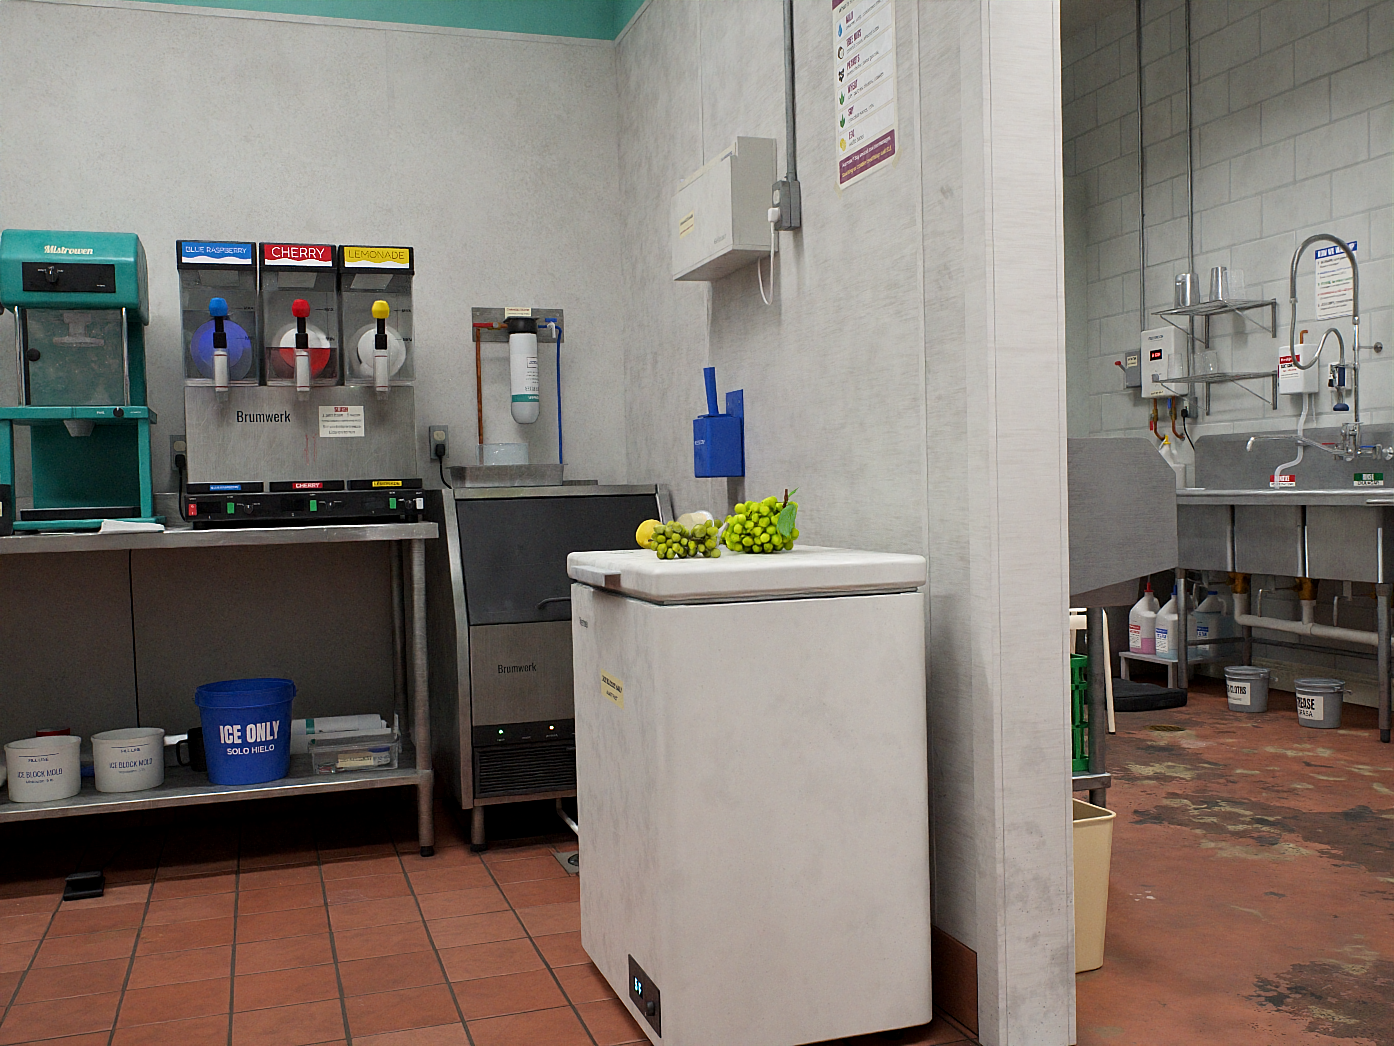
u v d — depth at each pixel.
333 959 2.810
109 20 3.897
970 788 2.330
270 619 4.080
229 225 4.015
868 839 2.253
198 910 3.166
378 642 4.183
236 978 2.710
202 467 3.577
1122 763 4.511
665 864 2.153
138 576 3.960
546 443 4.335
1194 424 6.459
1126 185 6.890
